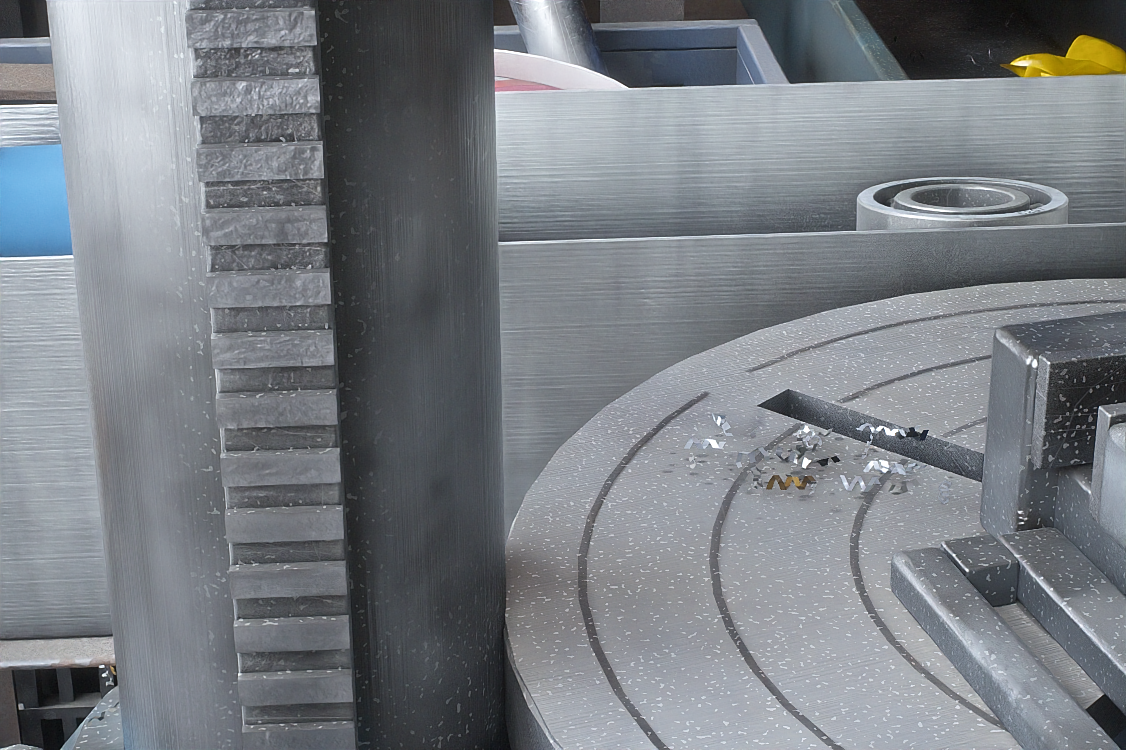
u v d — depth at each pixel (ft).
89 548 2.303
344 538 1.409
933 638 1.570
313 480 1.379
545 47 3.364
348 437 1.425
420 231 1.400
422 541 1.483
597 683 1.535
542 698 1.519
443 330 1.440
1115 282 2.188
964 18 4.098
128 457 1.467
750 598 1.638
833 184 2.668
